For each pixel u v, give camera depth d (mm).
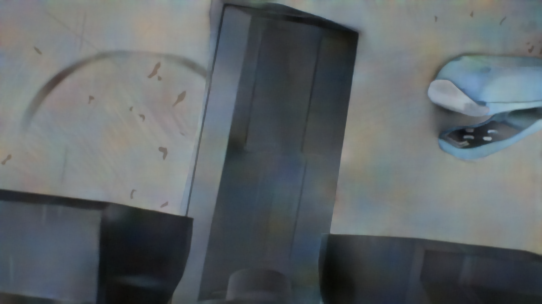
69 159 253
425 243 104
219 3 231
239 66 206
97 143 256
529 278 102
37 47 236
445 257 101
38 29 234
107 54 247
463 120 338
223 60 217
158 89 261
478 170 354
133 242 121
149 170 269
